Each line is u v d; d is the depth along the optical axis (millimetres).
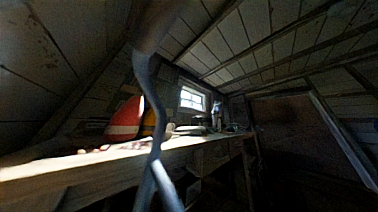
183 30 853
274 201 805
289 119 1766
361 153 1063
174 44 986
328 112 1348
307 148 1488
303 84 1700
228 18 777
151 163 146
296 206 764
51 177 119
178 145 282
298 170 1411
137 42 108
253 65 1370
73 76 458
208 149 399
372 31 941
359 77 1269
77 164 138
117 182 196
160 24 87
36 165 130
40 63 269
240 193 625
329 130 1410
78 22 315
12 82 227
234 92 2199
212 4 686
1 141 279
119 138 297
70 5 260
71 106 504
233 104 2546
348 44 1082
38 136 412
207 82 1796
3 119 252
